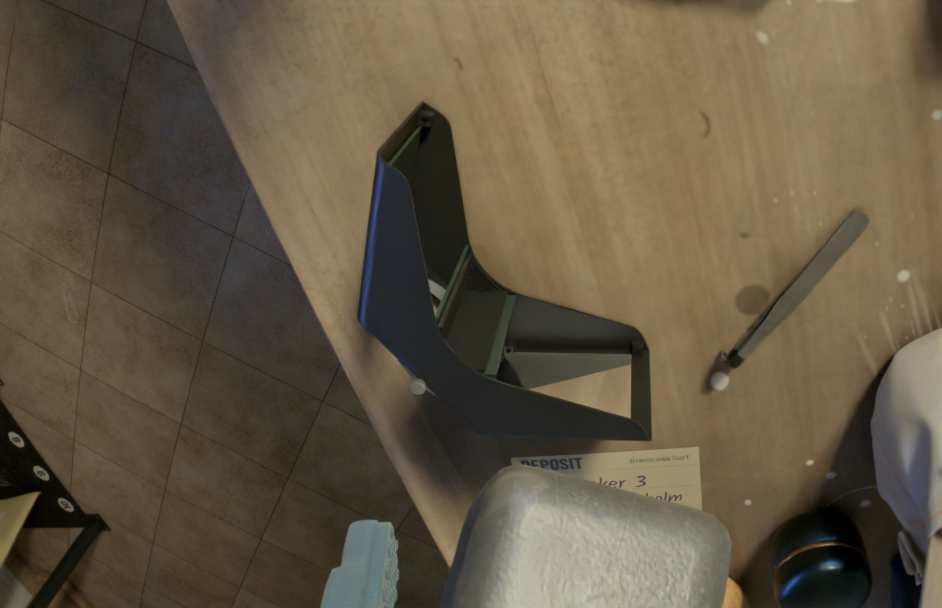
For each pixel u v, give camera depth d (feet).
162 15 4.268
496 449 1.526
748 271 1.200
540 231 1.241
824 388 1.288
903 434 1.110
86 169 5.008
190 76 4.463
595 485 0.169
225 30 1.155
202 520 6.968
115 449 6.677
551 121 1.135
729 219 1.159
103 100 4.674
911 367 1.143
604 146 1.139
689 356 1.312
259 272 5.179
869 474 1.372
